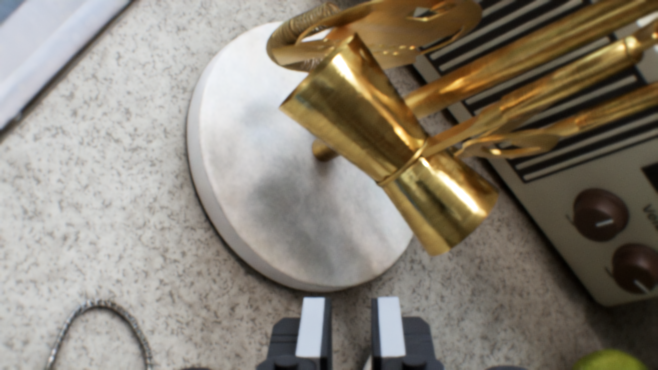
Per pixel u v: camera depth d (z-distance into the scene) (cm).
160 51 44.0
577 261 57.0
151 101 43.0
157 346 39.8
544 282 56.8
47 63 39.7
